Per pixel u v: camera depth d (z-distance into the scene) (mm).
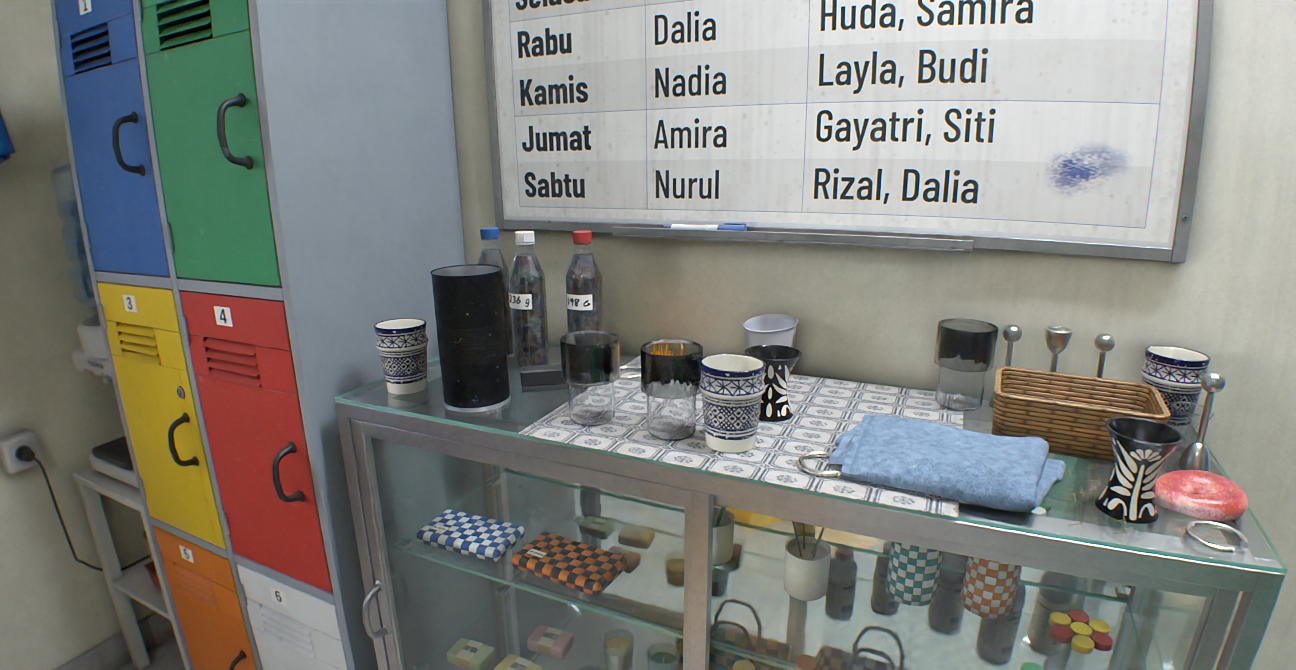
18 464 1554
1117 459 672
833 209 1042
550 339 1360
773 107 1041
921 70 936
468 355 984
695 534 848
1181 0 769
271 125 970
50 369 1646
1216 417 883
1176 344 886
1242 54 761
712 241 1157
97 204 1240
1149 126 826
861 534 778
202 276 1133
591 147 1195
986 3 876
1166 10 780
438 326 994
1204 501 651
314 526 1170
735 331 1180
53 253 1622
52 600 1684
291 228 1024
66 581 1717
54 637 1690
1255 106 770
